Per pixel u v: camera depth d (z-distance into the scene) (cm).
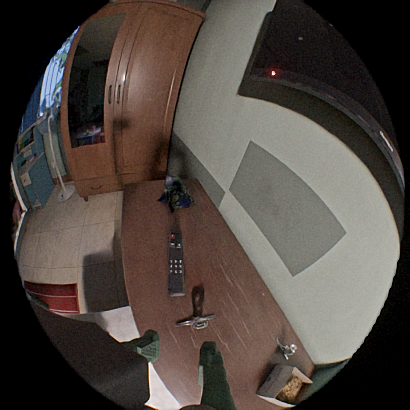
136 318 14.7
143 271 23.4
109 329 13.3
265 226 31.9
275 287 28.1
